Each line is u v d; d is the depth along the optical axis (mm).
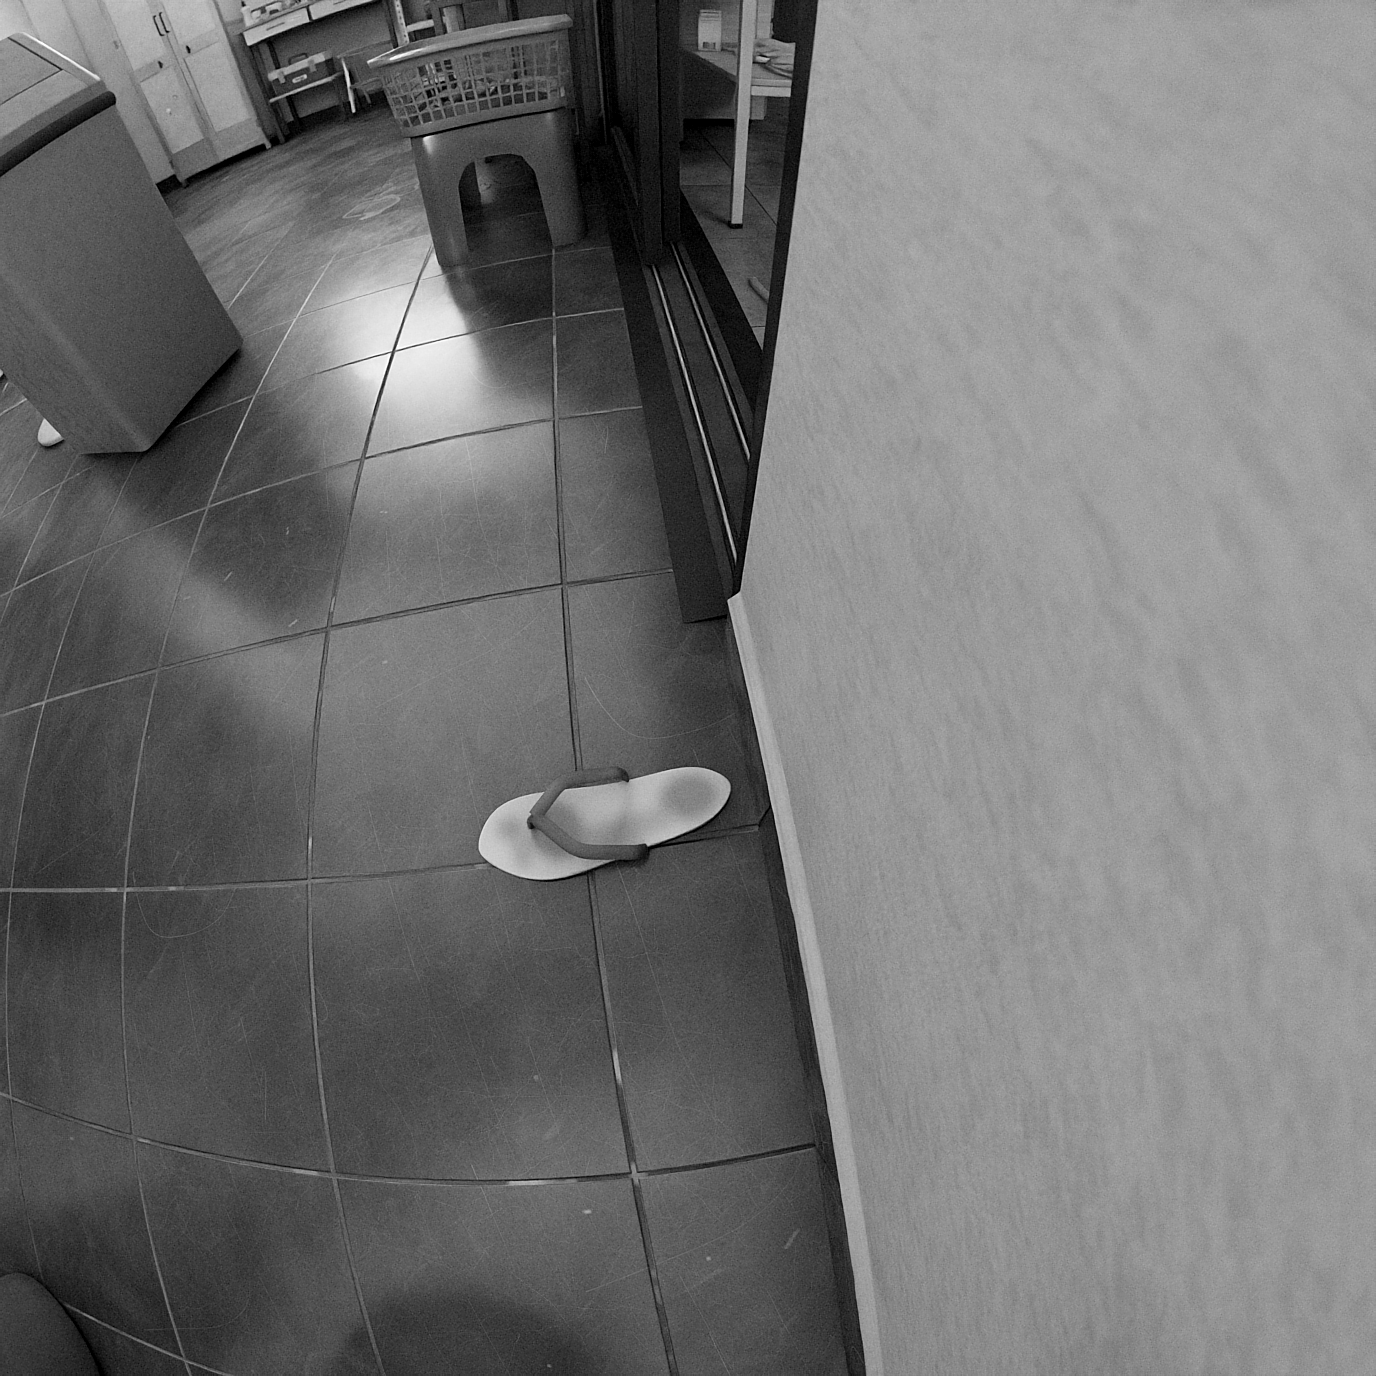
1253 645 62
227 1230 341
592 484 685
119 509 725
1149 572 82
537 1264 361
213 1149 377
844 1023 325
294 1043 432
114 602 640
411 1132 407
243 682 582
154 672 590
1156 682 84
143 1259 303
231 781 534
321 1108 409
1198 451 65
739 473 682
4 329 450
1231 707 68
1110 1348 69
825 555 260
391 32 1677
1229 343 52
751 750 496
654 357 788
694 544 641
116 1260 293
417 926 483
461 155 756
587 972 471
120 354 624
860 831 266
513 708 568
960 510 142
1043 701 120
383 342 851
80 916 460
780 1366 316
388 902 491
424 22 1681
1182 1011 77
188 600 634
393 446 729
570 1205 387
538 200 1115
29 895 462
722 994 463
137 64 1148
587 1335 331
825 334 203
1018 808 135
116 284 551
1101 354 79
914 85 93
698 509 659
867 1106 286
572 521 661
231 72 1506
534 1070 435
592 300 874
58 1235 284
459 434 732
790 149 188
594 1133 414
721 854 512
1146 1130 81
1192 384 62
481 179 1230
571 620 607
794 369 249
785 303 238
